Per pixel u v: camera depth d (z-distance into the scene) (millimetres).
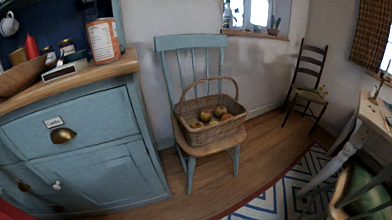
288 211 571
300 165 846
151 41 654
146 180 543
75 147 313
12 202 245
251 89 1199
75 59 302
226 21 776
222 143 602
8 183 208
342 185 288
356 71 667
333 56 882
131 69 264
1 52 234
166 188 657
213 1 638
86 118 290
